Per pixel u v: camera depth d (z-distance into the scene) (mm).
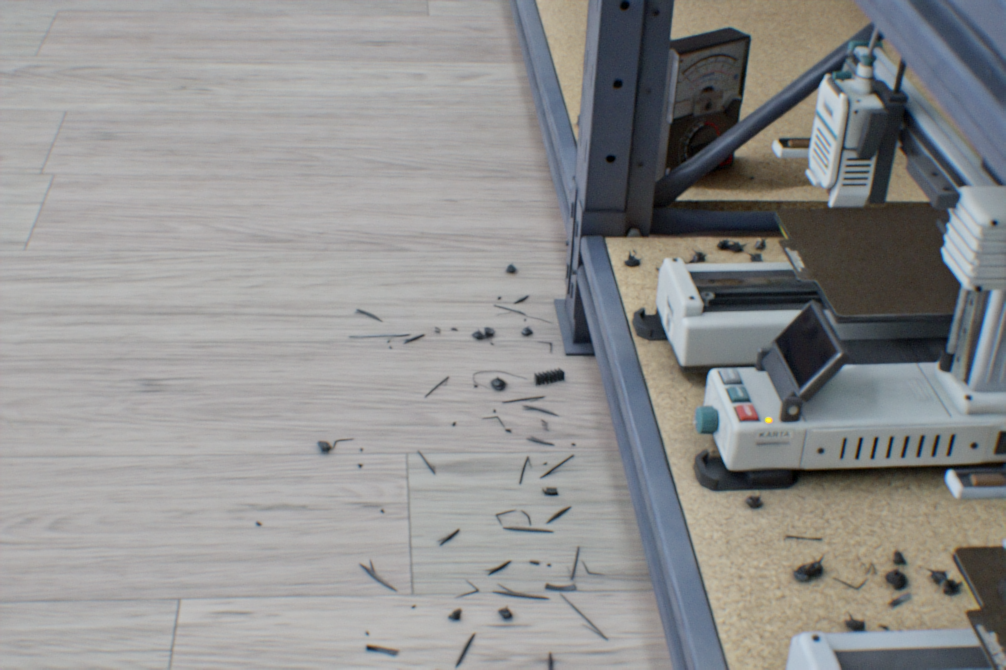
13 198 1769
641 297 1379
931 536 1101
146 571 1223
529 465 1369
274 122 1987
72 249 1671
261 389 1453
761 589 1042
